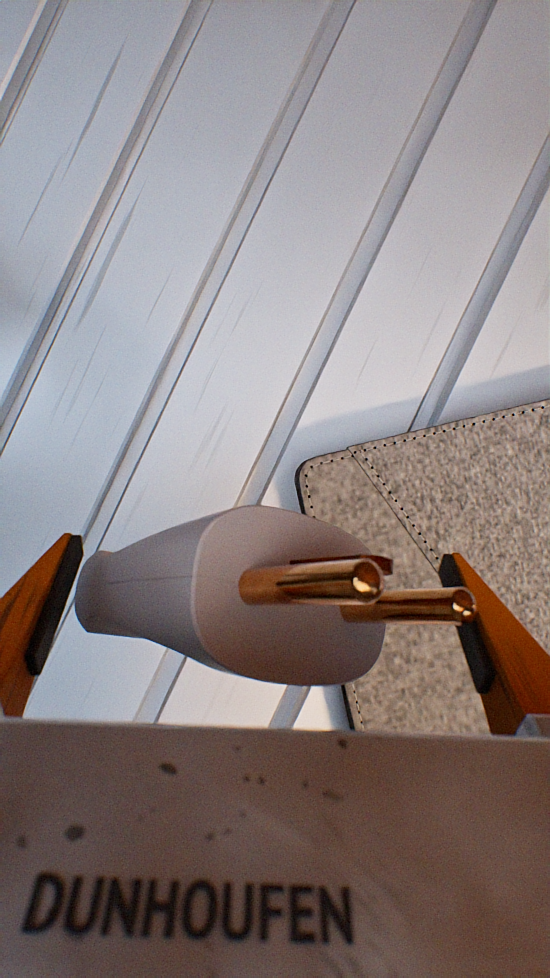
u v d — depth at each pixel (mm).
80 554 130
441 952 51
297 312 280
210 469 281
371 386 282
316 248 280
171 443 280
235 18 277
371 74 279
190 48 277
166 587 110
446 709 261
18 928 51
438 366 283
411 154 292
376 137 280
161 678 294
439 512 258
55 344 278
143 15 275
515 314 283
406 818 60
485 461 258
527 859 58
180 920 52
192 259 278
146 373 279
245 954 50
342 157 279
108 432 279
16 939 50
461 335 295
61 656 281
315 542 127
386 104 279
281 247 279
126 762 63
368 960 51
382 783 63
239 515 113
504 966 51
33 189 276
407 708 260
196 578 104
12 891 53
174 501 281
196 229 278
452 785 63
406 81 279
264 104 278
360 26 278
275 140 290
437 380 295
